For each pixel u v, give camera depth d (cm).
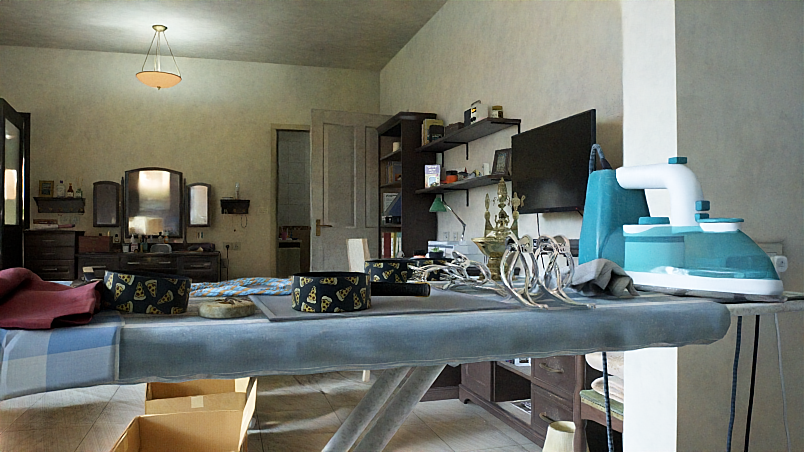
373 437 54.4
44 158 568.0
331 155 534.4
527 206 295.7
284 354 37.7
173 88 602.3
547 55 316.8
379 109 664.5
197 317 42.0
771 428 112.2
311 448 254.8
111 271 43.5
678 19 106.3
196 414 210.5
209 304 41.6
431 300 50.4
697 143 107.3
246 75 623.2
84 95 578.4
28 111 564.0
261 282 64.1
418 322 40.8
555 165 270.3
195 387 264.5
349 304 42.9
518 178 304.9
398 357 40.1
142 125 593.7
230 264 617.7
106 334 34.4
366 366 39.9
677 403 105.7
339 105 651.5
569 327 43.7
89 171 579.5
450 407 315.0
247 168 623.1
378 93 664.3
